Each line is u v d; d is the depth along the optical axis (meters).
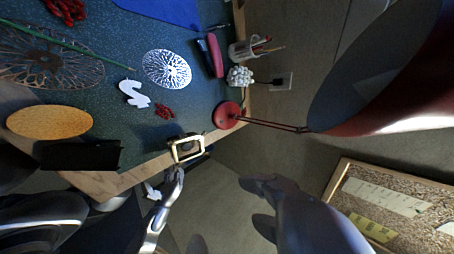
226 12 0.367
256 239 0.653
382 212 0.425
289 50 0.389
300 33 0.351
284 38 0.383
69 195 0.249
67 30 0.173
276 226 0.060
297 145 0.541
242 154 0.902
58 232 0.203
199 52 0.330
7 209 0.182
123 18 0.211
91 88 0.204
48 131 0.171
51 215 0.203
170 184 0.387
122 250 0.388
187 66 0.318
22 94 0.160
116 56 0.216
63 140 0.195
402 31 0.092
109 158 0.198
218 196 0.928
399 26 0.091
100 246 0.405
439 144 0.280
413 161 0.321
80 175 0.220
